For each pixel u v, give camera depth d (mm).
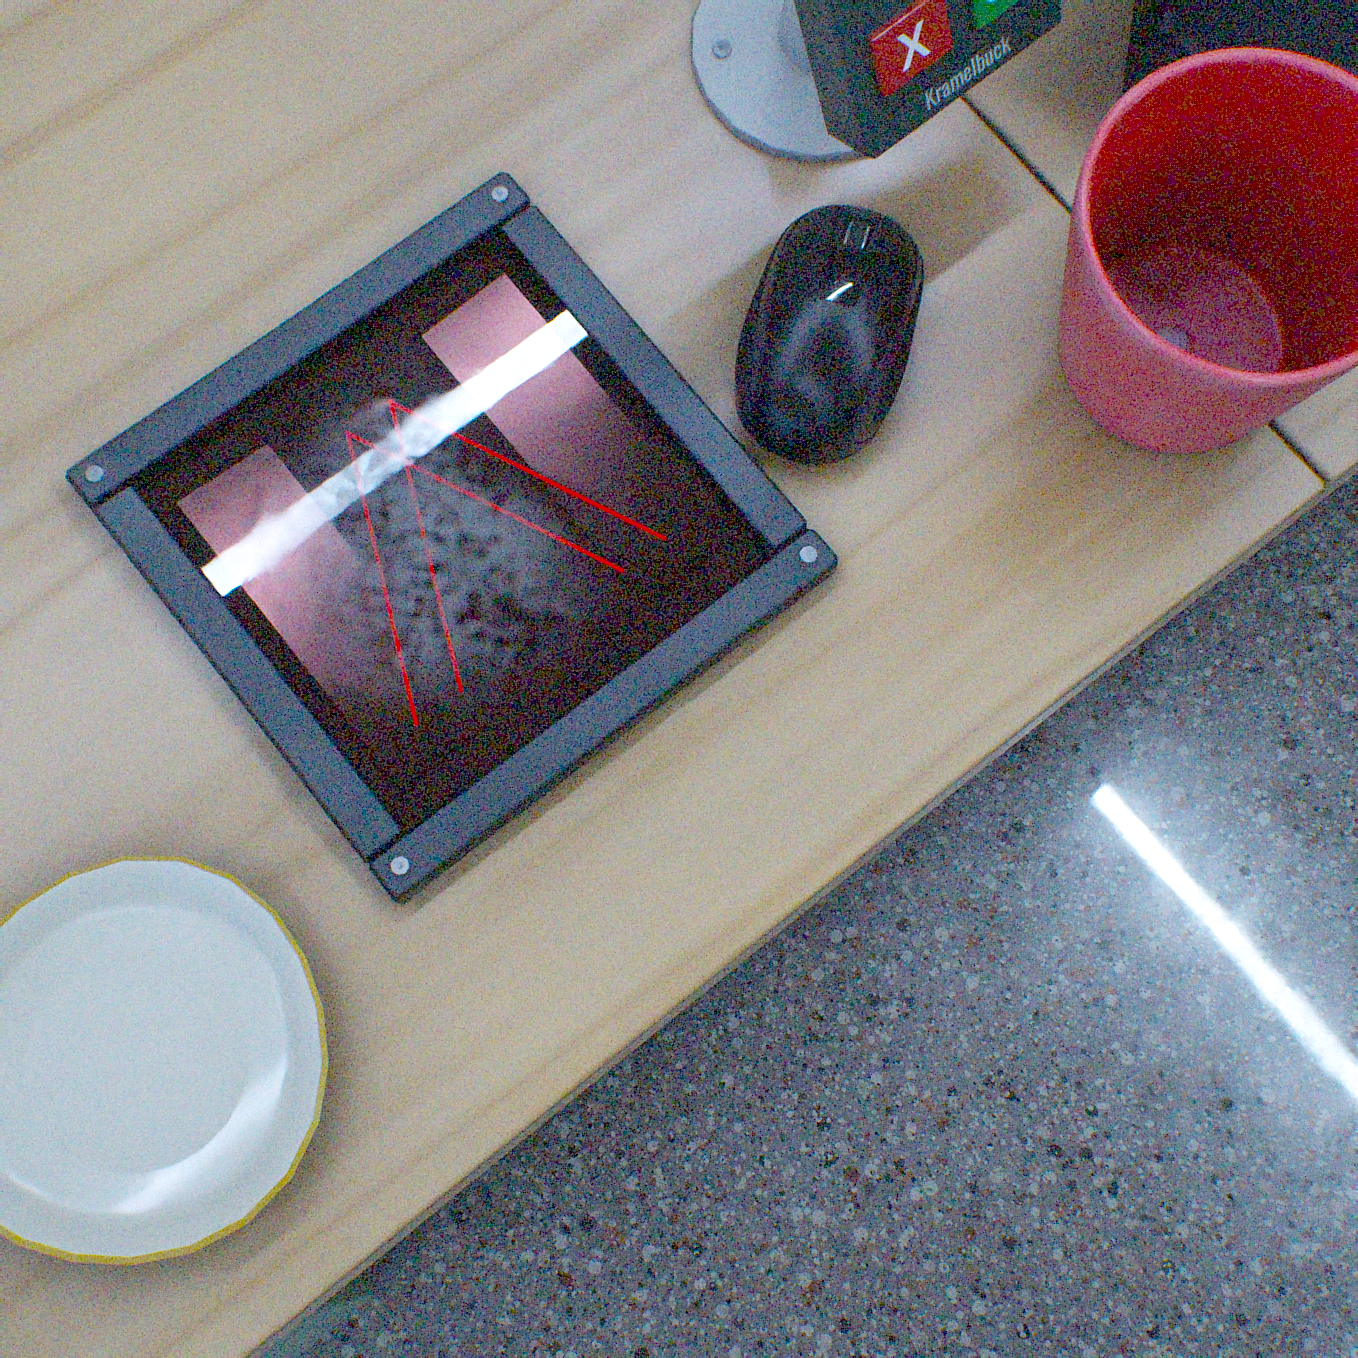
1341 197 623
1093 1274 1481
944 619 650
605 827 629
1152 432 641
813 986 1532
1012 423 669
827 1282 1475
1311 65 597
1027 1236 1487
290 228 683
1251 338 670
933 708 642
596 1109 1504
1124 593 653
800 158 692
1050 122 699
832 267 641
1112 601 652
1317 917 1555
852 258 644
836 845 629
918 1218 1488
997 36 626
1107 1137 1507
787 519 645
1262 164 636
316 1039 591
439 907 621
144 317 673
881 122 618
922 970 1537
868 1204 1490
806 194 690
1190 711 1597
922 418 669
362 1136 602
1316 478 665
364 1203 597
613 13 707
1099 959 1543
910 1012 1529
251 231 682
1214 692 1602
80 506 654
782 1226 1485
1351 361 572
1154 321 670
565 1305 1467
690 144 694
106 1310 588
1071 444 667
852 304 637
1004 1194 1494
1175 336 666
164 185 686
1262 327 671
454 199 687
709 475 650
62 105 693
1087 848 1566
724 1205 1488
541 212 675
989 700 643
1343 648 1614
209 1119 597
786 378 637
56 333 670
